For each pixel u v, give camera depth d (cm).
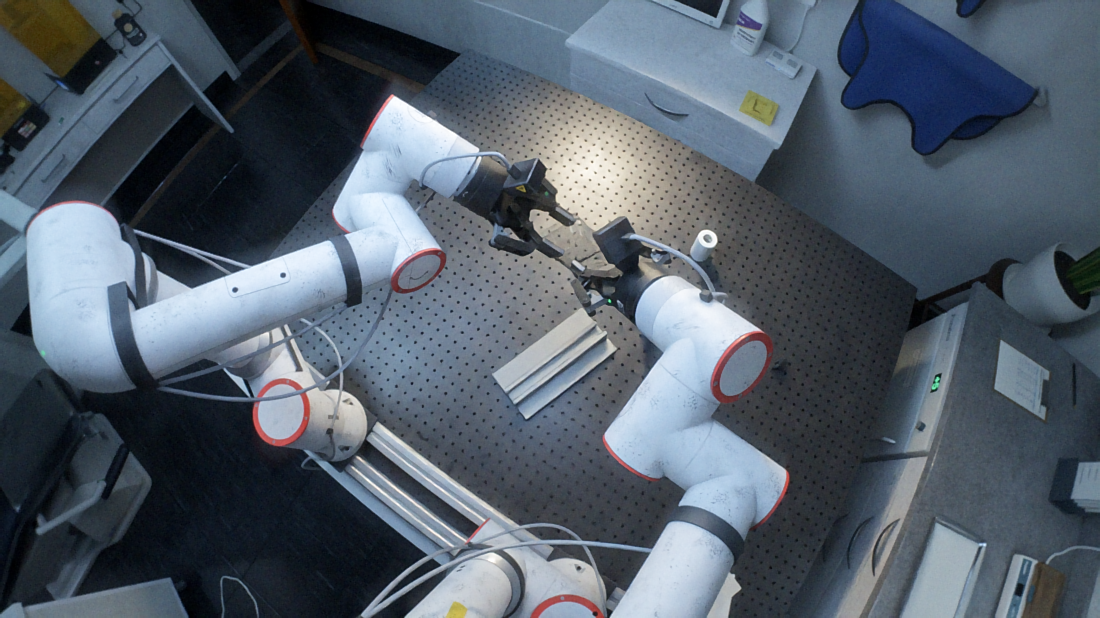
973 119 98.7
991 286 118.9
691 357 43.7
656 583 35.8
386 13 237.6
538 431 94.2
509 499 89.5
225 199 222.3
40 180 149.1
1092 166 87.9
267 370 73.2
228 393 185.5
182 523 164.5
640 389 47.3
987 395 90.0
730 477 42.2
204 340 41.1
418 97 126.4
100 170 201.4
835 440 91.1
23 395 131.1
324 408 76.3
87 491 139.8
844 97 123.5
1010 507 80.1
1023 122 95.4
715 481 42.4
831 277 104.3
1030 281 105.3
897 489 96.9
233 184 225.6
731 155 135.4
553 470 91.4
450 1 202.9
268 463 174.9
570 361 95.3
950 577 76.0
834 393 94.7
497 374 97.1
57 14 132.9
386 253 54.0
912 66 100.8
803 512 86.2
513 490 90.1
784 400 94.7
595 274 61.1
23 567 121.1
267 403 70.9
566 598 60.5
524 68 220.3
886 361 96.6
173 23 198.4
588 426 94.3
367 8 242.1
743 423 93.4
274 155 230.9
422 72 247.1
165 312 38.8
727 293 103.4
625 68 129.3
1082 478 74.3
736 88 125.1
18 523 112.1
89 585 151.2
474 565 56.9
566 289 104.5
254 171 227.8
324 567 160.5
